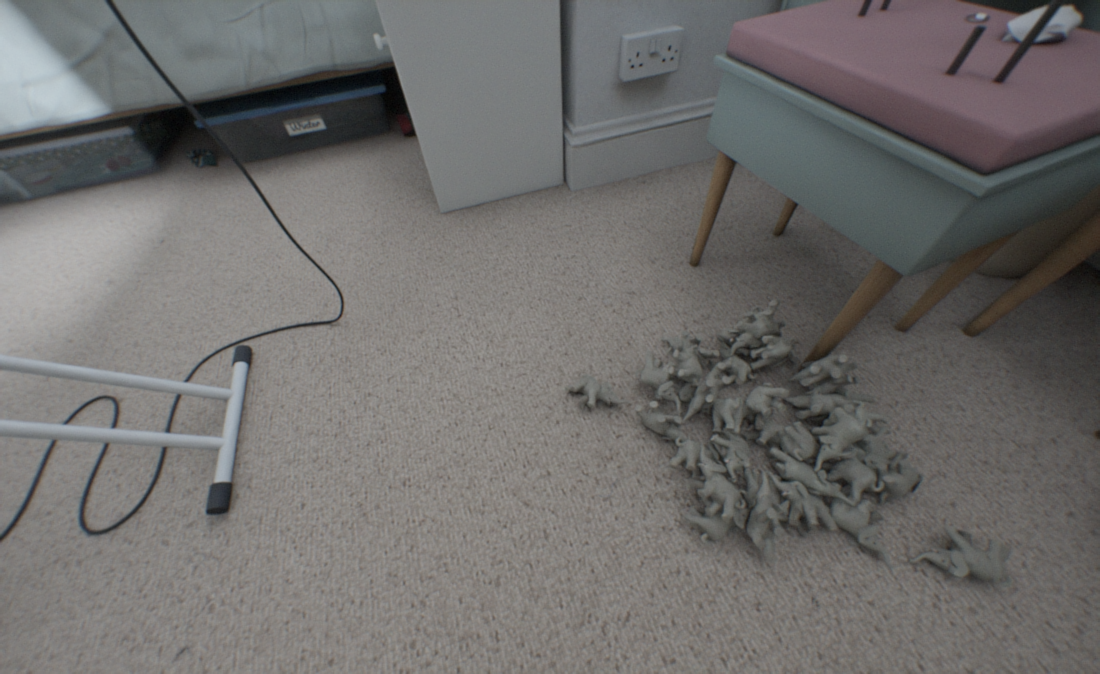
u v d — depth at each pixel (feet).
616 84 3.275
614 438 2.324
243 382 2.659
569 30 3.016
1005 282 2.845
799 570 1.877
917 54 1.595
